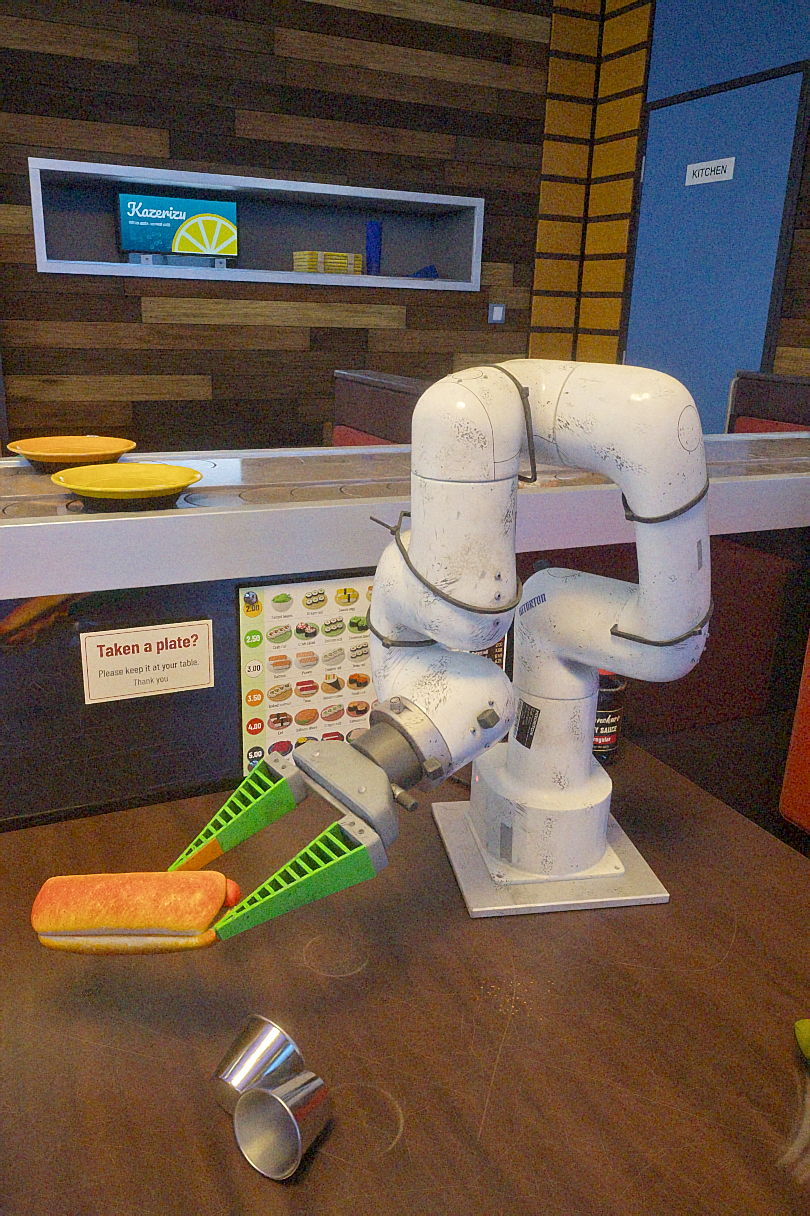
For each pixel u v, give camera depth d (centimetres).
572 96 414.0
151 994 71.9
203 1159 58.2
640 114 394.1
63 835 92.7
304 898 62.8
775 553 129.5
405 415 235.9
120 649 92.8
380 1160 58.5
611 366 67.3
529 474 122.0
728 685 133.2
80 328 357.5
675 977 75.7
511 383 66.2
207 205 381.3
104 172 343.3
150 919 61.1
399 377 255.9
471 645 69.1
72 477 96.1
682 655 74.9
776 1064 67.2
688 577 70.7
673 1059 67.3
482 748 72.4
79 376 362.0
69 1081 63.6
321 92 369.7
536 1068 66.1
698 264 373.4
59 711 93.0
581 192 428.5
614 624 77.0
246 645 98.5
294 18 357.8
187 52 345.7
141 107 344.5
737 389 343.5
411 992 73.0
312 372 401.2
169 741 99.0
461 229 422.6
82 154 340.7
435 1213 55.2
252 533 94.1
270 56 358.1
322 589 100.4
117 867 87.7
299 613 100.0
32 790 94.2
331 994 72.5
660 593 70.7
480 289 423.5
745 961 77.8
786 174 330.3
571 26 403.3
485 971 75.6
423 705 70.2
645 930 81.3
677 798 103.8
